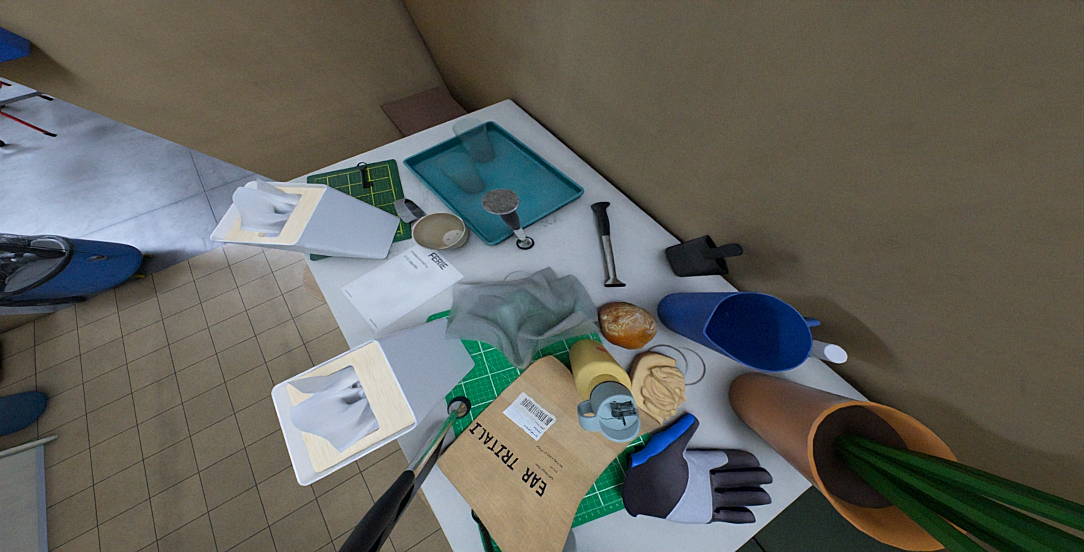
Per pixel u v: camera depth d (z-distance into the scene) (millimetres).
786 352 251
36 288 912
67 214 1313
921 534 201
